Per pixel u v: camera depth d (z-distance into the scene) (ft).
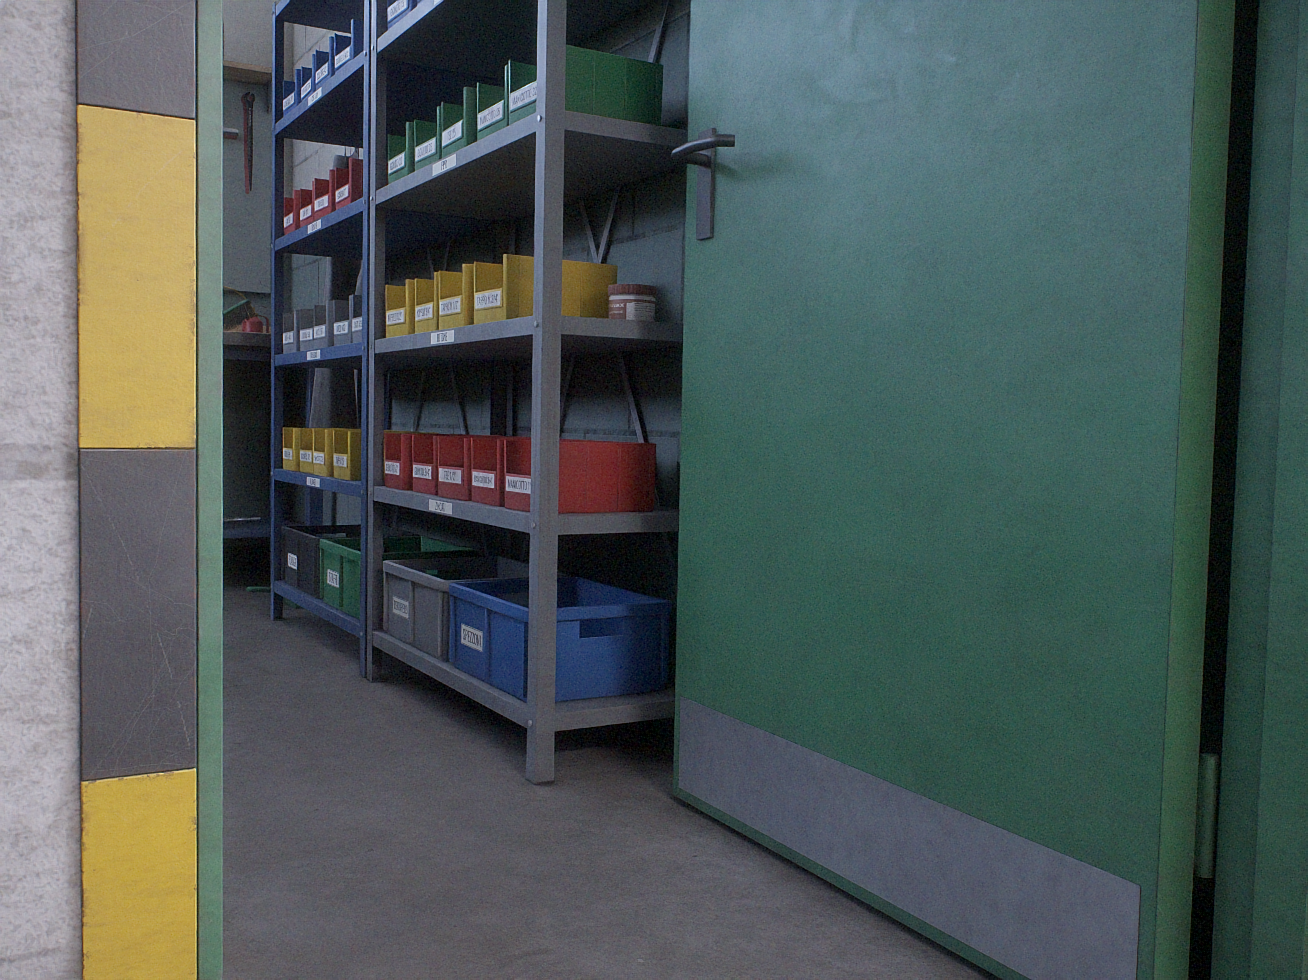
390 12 9.067
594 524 7.000
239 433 15.927
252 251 15.753
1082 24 4.128
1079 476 4.159
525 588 8.425
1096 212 4.084
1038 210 4.308
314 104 10.745
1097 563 4.095
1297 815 3.644
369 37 9.345
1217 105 3.799
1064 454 4.216
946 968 4.670
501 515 7.282
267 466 16.133
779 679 5.746
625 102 7.136
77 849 1.612
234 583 14.861
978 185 4.566
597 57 7.023
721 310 6.165
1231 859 3.876
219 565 1.997
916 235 4.872
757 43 5.855
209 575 1.990
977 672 4.597
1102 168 4.060
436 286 8.394
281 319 12.176
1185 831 3.942
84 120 1.553
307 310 11.539
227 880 5.395
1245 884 3.835
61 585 1.583
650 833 6.133
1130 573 3.977
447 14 8.277
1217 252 3.841
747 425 5.965
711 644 6.282
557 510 6.867
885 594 5.062
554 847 5.902
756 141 5.871
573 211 9.043
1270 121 3.734
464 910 5.122
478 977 4.510
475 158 7.564
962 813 4.670
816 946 4.842
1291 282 3.641
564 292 7.628
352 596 10.136
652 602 7.487
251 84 15.619
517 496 7.231
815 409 5.476
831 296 5.364
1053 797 4.275
